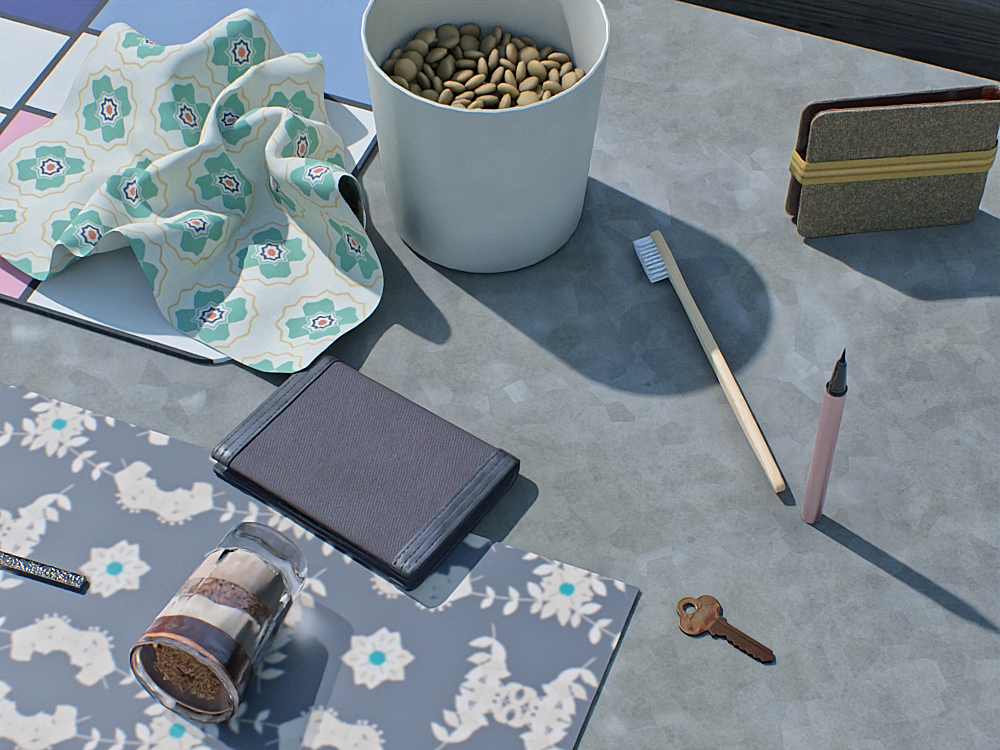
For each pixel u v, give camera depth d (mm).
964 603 997
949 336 1112
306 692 957
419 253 1141
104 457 1047
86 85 1200
